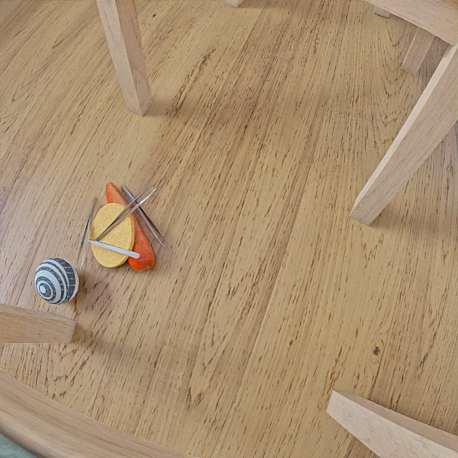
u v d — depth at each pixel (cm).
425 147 31.7
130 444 12.1
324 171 56.6
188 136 59.2
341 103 61.2
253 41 67.0
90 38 69.7
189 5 72.1
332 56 65.4
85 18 72.8
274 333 48.4
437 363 45.4
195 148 58.4
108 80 64.5
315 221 53.8
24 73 67.4
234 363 47.1
